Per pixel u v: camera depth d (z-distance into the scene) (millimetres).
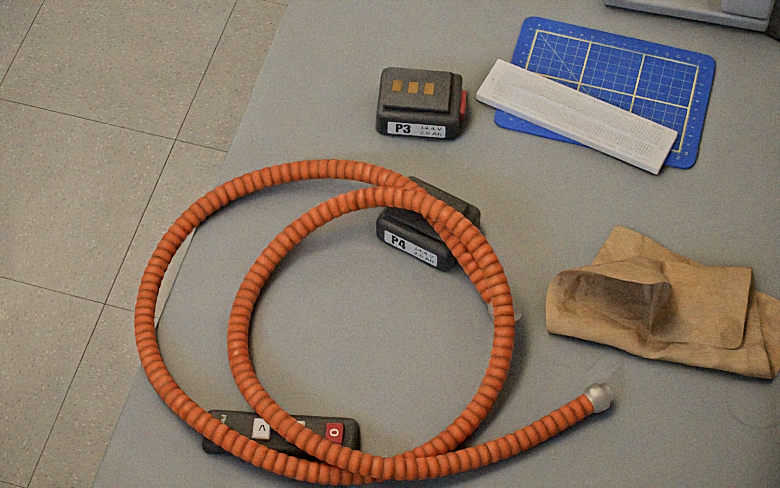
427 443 1351
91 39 2793
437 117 1517
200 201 1476
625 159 1520
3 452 2371
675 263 1457
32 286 2525
